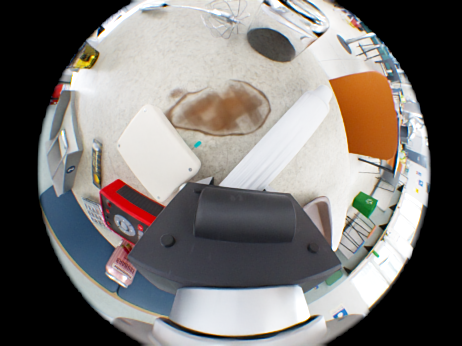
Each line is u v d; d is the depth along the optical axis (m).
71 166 0.072
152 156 0.101
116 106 0.095
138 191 0.141
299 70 0.113
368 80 0.134
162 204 0.153
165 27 0.061
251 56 0.103
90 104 0.073
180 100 0.113
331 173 0.178
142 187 0.140
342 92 0.292
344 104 0.318
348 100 0.287
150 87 0.100
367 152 0.302
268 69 0.112
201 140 0.133
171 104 0.113
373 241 0.884
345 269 0.994
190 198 0.069
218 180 0.152
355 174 1.234
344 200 0.220
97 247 0.207
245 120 0.132
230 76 0.111
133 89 0.094
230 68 0.108
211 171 0.147
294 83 0.120
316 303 0.785
